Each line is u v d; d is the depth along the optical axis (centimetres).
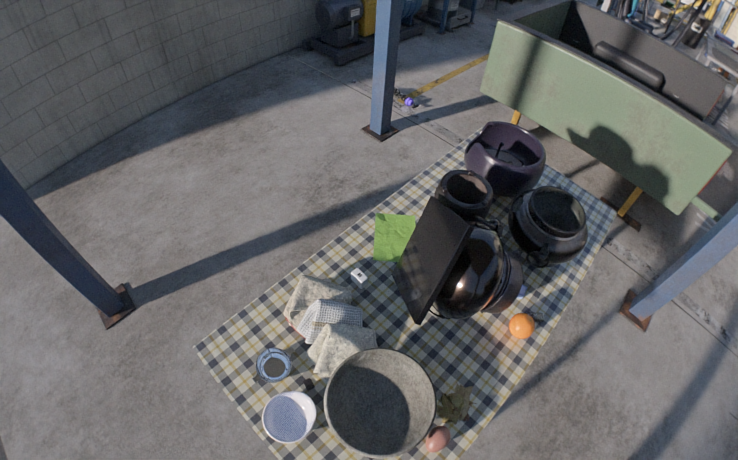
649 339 178.7
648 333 181.2
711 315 185.7
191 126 291.7
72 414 147.4
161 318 185.5
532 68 215.2
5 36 172.1
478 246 91.8
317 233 224.1
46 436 137.8
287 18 349.3
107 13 221.3
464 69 361.1
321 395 95.2
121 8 227.1
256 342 104.1
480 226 97.1
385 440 84.3
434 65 363.1
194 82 320.3
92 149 276.1
